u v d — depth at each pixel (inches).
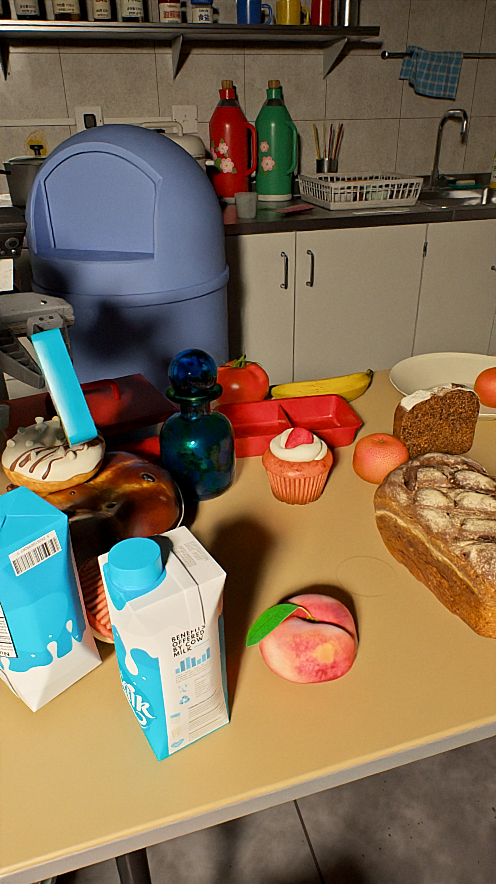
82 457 22.02
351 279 76.67
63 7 68.35
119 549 13.88
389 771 45.02
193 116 82.31
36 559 14.64
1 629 15.13
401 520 20.70
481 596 17.88
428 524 19.18
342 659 17.26
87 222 52.46
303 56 82.90
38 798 14.87
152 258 50.17
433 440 28.20
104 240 52.83
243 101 83.45
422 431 27.72
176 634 13.77
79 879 38.97
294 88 84.42
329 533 23.94
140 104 80.32
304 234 72.39
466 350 86.42
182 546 14.92
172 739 15.36
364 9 82.27
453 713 16.79
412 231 75.92
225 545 23.37
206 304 54.79
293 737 16.22
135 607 13.10
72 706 17.15
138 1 70.65
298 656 16.88
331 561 22.47
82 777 15.32
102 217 51.90
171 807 14.63
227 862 39.73
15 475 21.84
